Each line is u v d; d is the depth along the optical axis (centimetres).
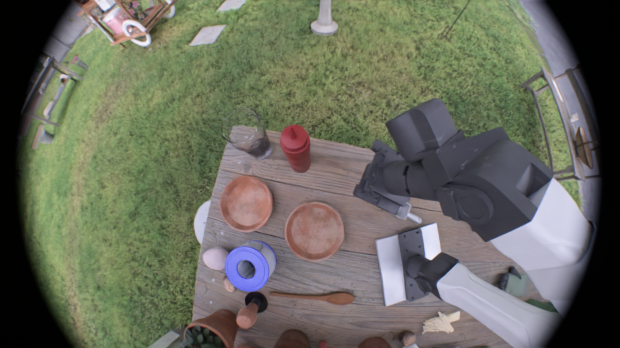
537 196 7.4
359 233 41.2
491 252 37.4
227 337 27.0
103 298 95.6
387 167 25.2
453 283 20.7
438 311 35.0
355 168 44.7
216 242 41.5
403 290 36.4
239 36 153.9
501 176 8.5
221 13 167.4
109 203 119.9
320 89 129.7
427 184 16.7
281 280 39.2
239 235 41.8
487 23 168.9
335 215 40.6
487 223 9.9
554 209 5.7
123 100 145.0
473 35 157.8
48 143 141.2
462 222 40.3
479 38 154.9
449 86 133.3
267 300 38.0
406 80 135.4
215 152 124.6
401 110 129.2
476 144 11.8
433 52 145.9
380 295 37.4
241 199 43.2
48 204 121.1
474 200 10.0
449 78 137.6
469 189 10.2
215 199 44.0
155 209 117.1
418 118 14.3
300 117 127.8
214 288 38.7
